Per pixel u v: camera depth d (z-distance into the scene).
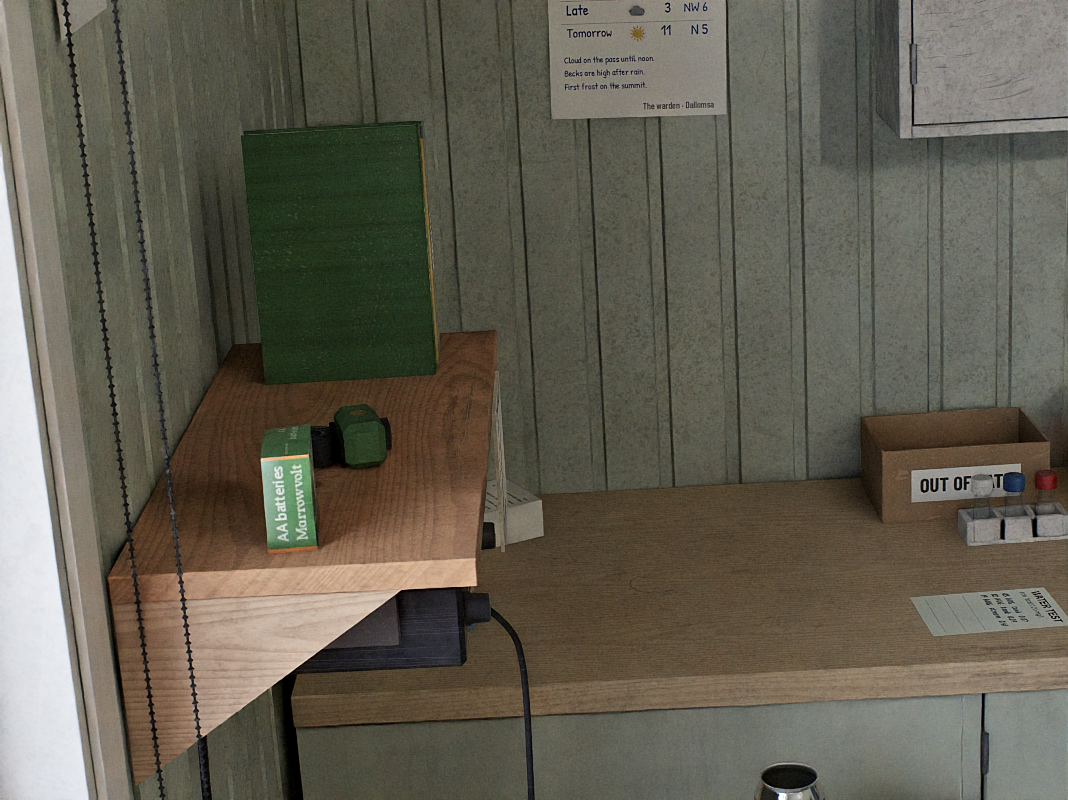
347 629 1.418
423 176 1.799
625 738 2.130
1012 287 2.564
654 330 2.590
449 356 1.876
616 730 2.128
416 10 2.470
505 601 2.310
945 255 2.553
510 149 2.526
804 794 1.913
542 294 2.572
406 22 2.474
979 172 2.522
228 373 1.865
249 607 1.414
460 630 1.467
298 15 2.473
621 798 2.151
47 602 1.297
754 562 2.377
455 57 2.486
